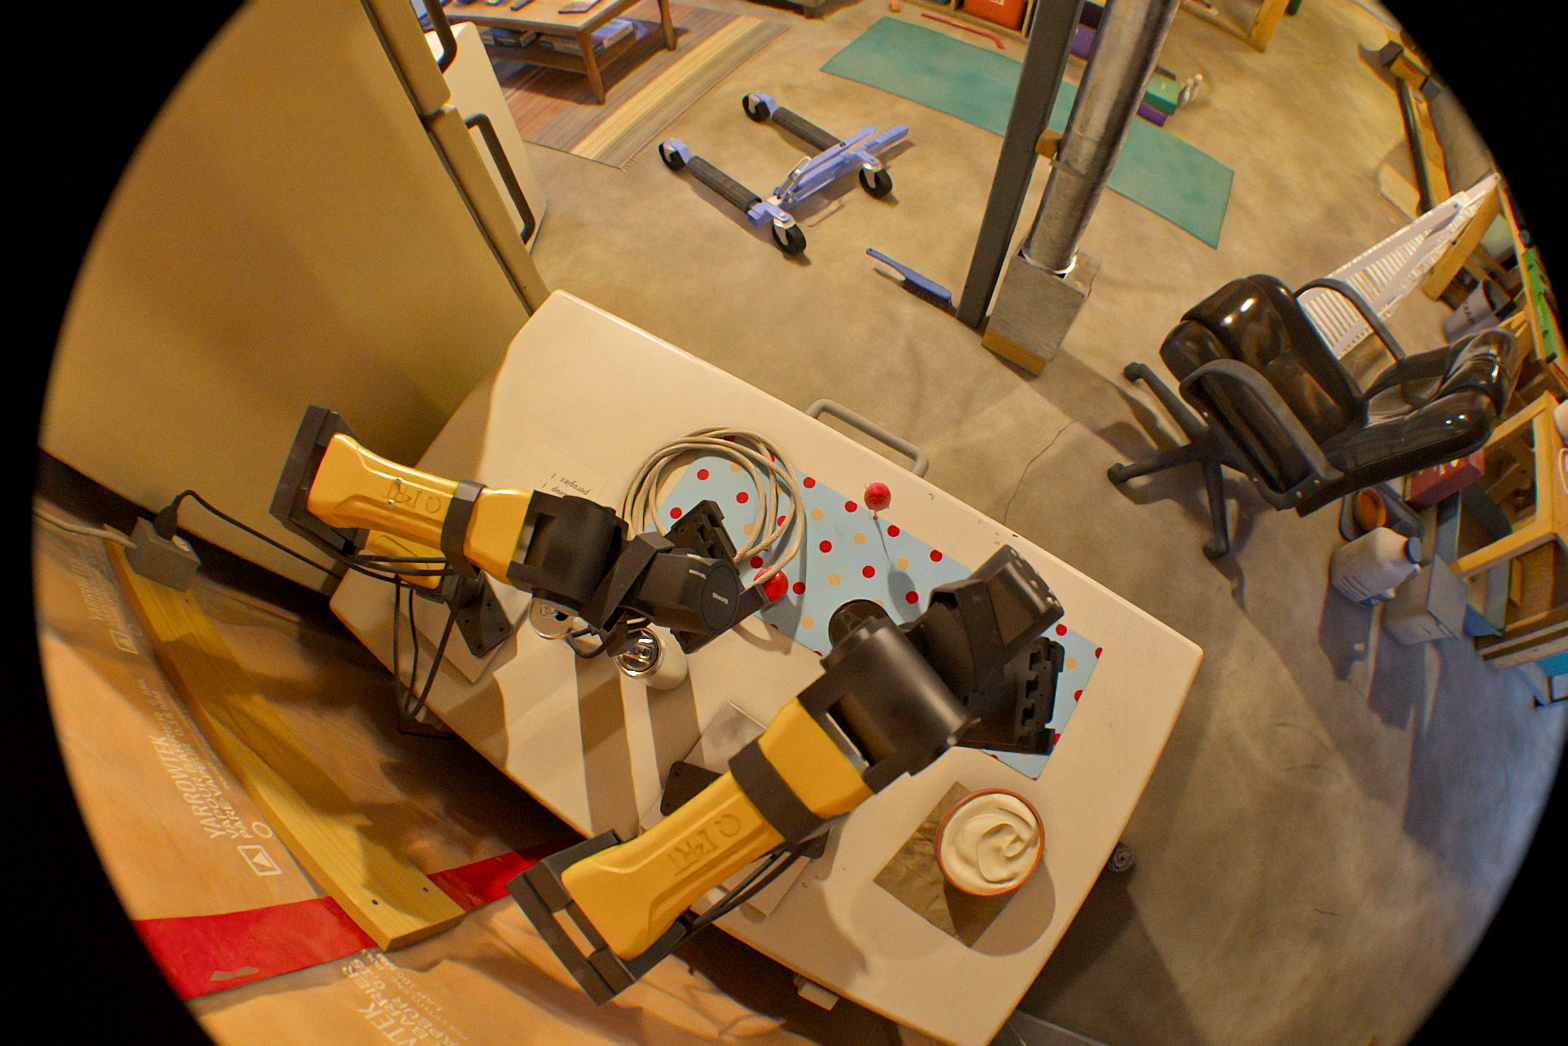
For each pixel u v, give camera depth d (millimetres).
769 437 935
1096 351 1968
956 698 364
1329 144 2429
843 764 342
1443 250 1546
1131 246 2107
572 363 977
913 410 1904
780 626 858
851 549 886
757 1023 720
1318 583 1736
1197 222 2156
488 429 948
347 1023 295
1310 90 2602
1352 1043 1248
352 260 742
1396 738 1572
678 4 2625
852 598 867
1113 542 1784
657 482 917
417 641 830
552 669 843
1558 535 1024
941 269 2057
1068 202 1328
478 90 1517
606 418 948
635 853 348
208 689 500
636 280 2058
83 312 374
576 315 1004
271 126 497
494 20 2020
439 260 898
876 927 744
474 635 836
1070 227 1398
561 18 1948
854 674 350
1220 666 1673
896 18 2555
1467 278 1925
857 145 2243
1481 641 1621
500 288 1065
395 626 681
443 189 819
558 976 588
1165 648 841
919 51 2451
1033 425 1890
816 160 2007
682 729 821
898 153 2229
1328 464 1116
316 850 438
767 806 340
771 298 2024
